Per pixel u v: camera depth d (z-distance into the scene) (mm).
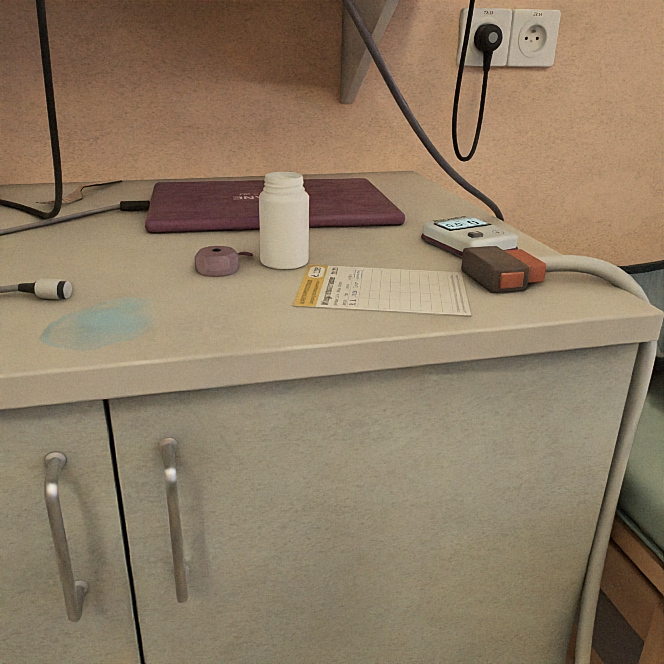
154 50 932
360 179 951
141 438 518
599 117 1141
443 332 525
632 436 650
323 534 604
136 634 599
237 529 577
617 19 1078
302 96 1006
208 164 1013
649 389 856
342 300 577
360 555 625
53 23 889
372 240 741
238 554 589
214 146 1004
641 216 1245
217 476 550
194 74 957
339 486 586
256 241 730
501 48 1041
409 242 737
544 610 726
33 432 494
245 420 534
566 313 563
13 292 583
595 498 673
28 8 875
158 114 967
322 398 544
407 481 603
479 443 605
